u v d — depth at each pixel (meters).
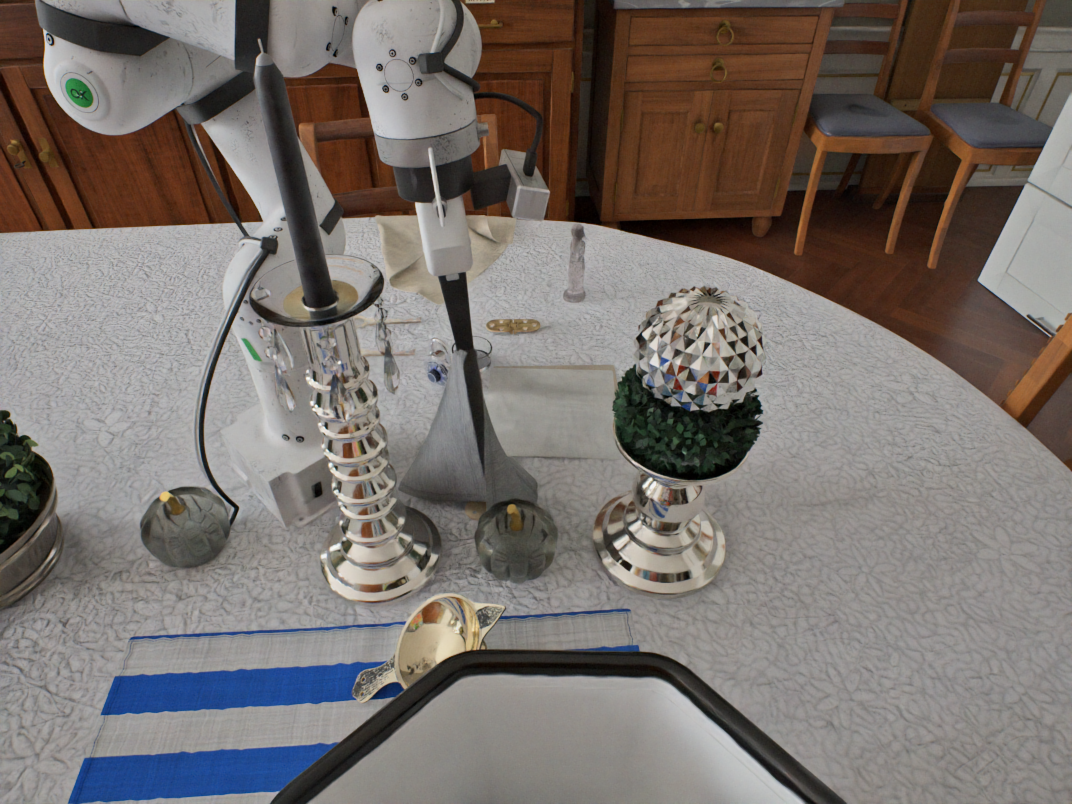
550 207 2.447
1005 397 2.004
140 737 0.566
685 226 2.794
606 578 0.684
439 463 0.705
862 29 2.609
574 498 0.761
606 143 2.409
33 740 0.564
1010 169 3.067
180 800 0.530
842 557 0.701
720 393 0.507
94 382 0.913
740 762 0.320
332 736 0.567
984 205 2.949
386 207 1.304
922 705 0.586
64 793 0.534
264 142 0.637
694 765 0.342
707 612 0.655
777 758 0.306
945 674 0.607
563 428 0.842
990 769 0.546
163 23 0.454
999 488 0.768
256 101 0.618
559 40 2.078
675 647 0.628
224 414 0.864
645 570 0.664
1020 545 0.710
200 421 0.604
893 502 0.755
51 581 0.681
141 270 1.125
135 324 1.012
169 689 0.597
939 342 2.206
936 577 0.683
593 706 0.353
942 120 2.463
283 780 0.542
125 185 2.285
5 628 0.641
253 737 0.567
